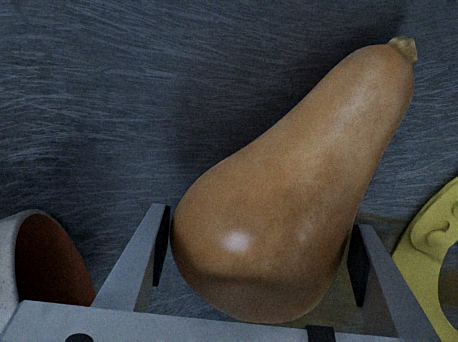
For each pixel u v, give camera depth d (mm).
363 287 247
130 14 265
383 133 258
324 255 257
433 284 344
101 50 272
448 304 354
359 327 360
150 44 272
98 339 156
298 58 278
